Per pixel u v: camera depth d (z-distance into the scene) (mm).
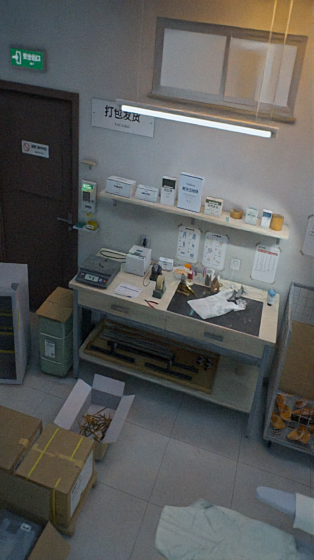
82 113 3872
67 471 2840
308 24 3108
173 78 3569
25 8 3679
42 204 4437
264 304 3744
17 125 4185
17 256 4781
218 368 4109
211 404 4038
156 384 4178
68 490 2731
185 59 3487
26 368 4163
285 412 3746
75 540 2867
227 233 3876
